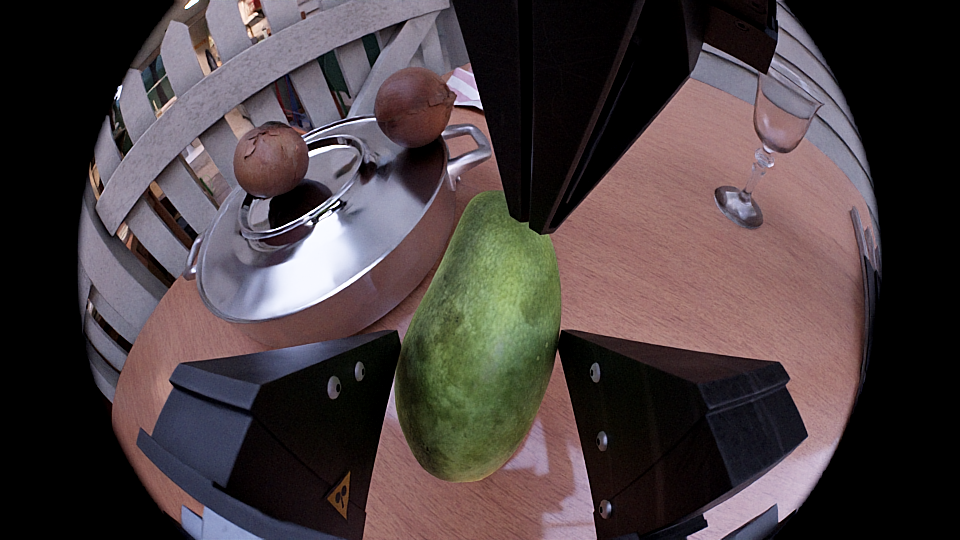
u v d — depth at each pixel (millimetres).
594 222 270
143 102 218
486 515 146
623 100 82
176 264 411
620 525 54
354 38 470
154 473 133
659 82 74
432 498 156
